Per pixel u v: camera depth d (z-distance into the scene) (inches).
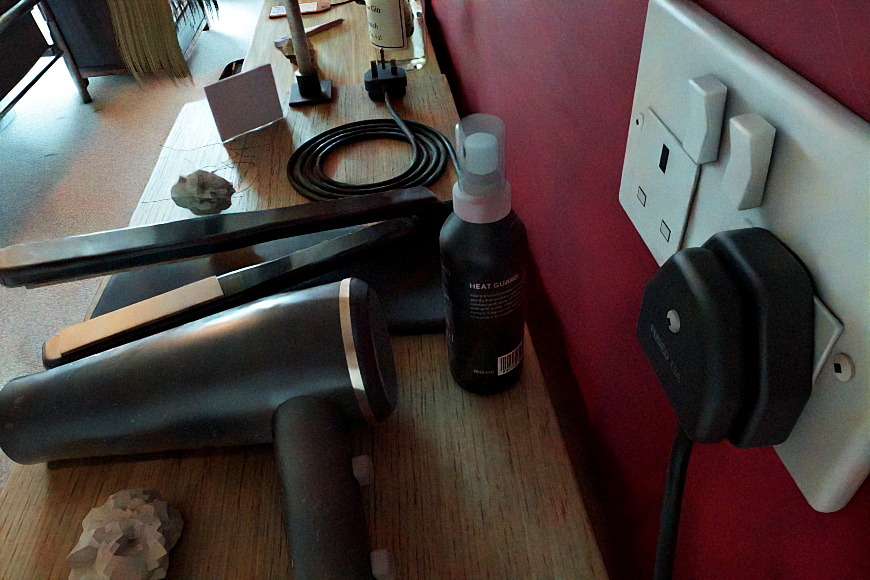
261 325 12.36
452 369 14.70
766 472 7.35
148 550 11.20
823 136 5.15
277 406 12.12
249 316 12.61
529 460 13.25
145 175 85.44
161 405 12.34
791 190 5.65
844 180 4.97
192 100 103.91
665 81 7.90
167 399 12.31
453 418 14.22
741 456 7.89
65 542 12.62
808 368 5.48
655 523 11.37
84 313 64.09
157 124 97.72
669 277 6.11
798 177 5.53
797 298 5.34
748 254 5.60
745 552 8.12
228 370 12.11
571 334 15.76
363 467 11.34
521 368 14.82
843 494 5.70
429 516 12.45
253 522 12.63
